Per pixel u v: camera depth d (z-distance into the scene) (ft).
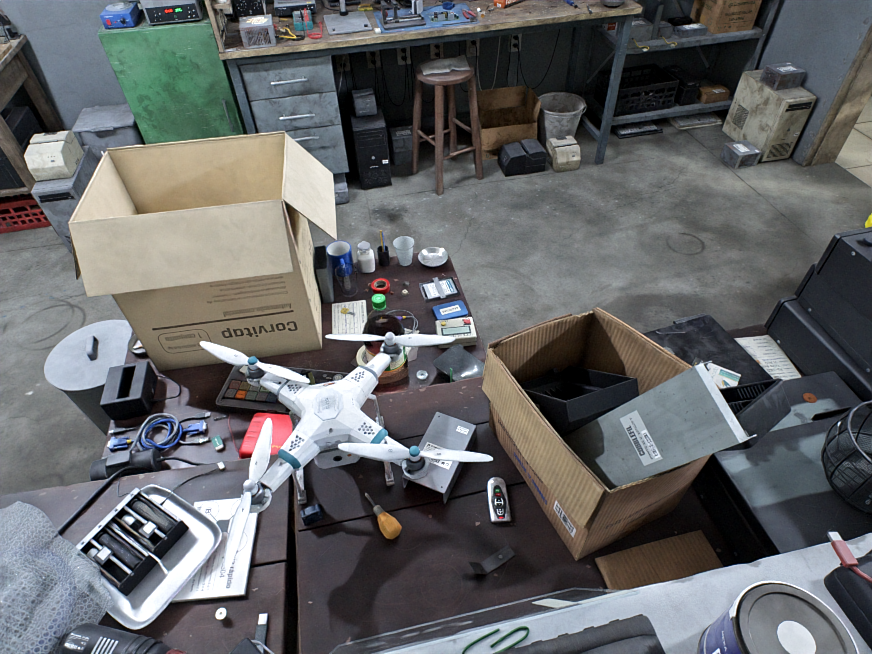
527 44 11.214
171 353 5.011
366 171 10.269
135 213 5.104
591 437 2.765
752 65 11.104
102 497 3.336
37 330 8.173
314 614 2.828
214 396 4.939
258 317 4.870
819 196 9.889
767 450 2.957
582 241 9.225
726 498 2.920
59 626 2.762
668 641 2.154
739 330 4.089
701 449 2.265
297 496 3.282
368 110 9.923
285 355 5.252
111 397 4.658
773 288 8.284
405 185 10.609
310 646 2.728
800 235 9.139
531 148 10.523
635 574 2.893
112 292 4.095
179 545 3.079
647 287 8.390
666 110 11.550
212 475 3.413
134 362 5.253
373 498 3.256
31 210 9.761
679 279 8.492
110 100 10.343
